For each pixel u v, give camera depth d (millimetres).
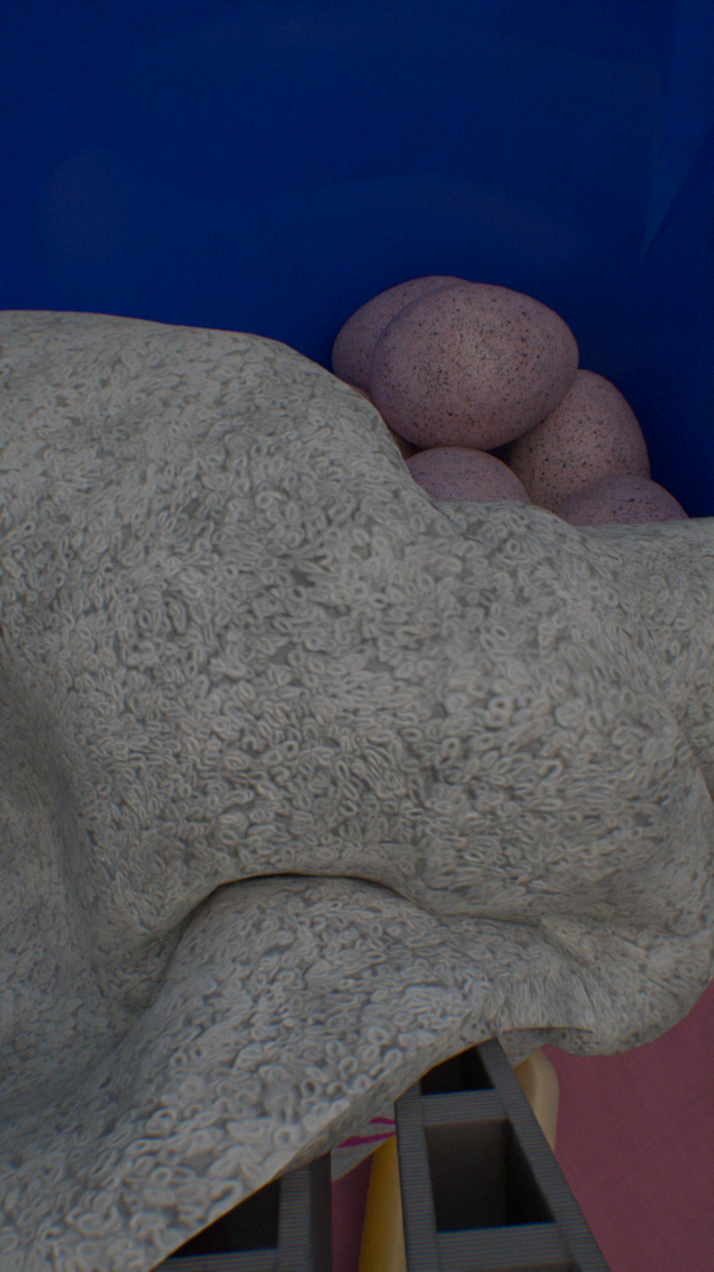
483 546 85
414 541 85
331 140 301
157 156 270
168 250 298
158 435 95
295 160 303
